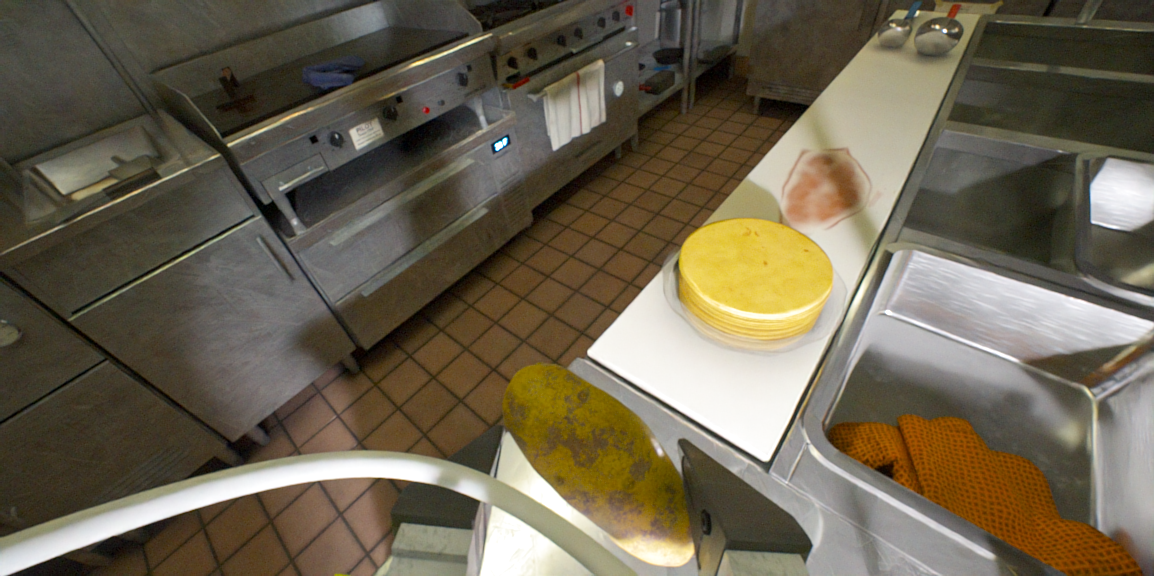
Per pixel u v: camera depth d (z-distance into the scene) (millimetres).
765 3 2264
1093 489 367
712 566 132
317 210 1276
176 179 940
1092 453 388
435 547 120
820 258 424
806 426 353
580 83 1790
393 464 97
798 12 2188
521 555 316
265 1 1532
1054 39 955
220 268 1078
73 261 871
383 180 1358
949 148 677
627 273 1816
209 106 1278
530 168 1851
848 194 578
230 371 1193
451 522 125
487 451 163
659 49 3182
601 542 315
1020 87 810
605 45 1910
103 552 1178
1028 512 357
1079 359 425
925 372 474
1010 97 828
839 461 329
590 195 2291
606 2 1764
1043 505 363
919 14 1108
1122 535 323
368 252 1367
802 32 2229
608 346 448
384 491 1267
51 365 903
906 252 485
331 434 1434
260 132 1032
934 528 290
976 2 1736
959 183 694
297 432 1456
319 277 1272
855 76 862
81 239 868
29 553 62
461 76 1422
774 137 2494
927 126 683
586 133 2052
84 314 903
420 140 1550
